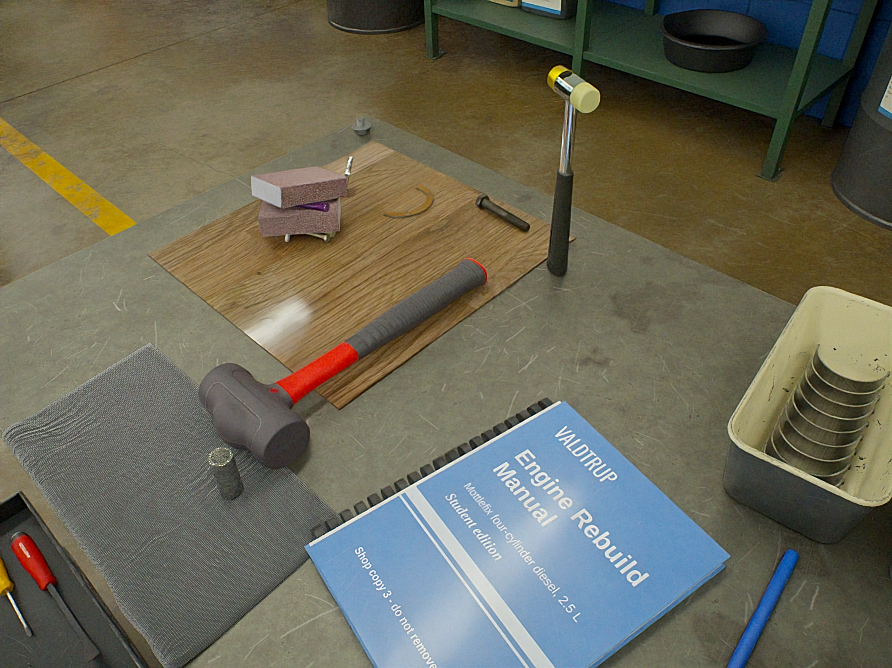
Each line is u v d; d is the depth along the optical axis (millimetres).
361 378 751
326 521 609
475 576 566
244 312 837
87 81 3426
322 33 3767
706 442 676
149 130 3025
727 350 764
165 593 583
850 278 2139
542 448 655
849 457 627
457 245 918
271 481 661
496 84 3226
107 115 3146
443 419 709
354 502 642
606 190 2546
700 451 669
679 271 866
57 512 649
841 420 659
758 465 575
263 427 641
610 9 3167
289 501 644
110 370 776
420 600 553
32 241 2449
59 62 3613
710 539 582
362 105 3121
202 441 699
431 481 633
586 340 784
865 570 576
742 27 2774
